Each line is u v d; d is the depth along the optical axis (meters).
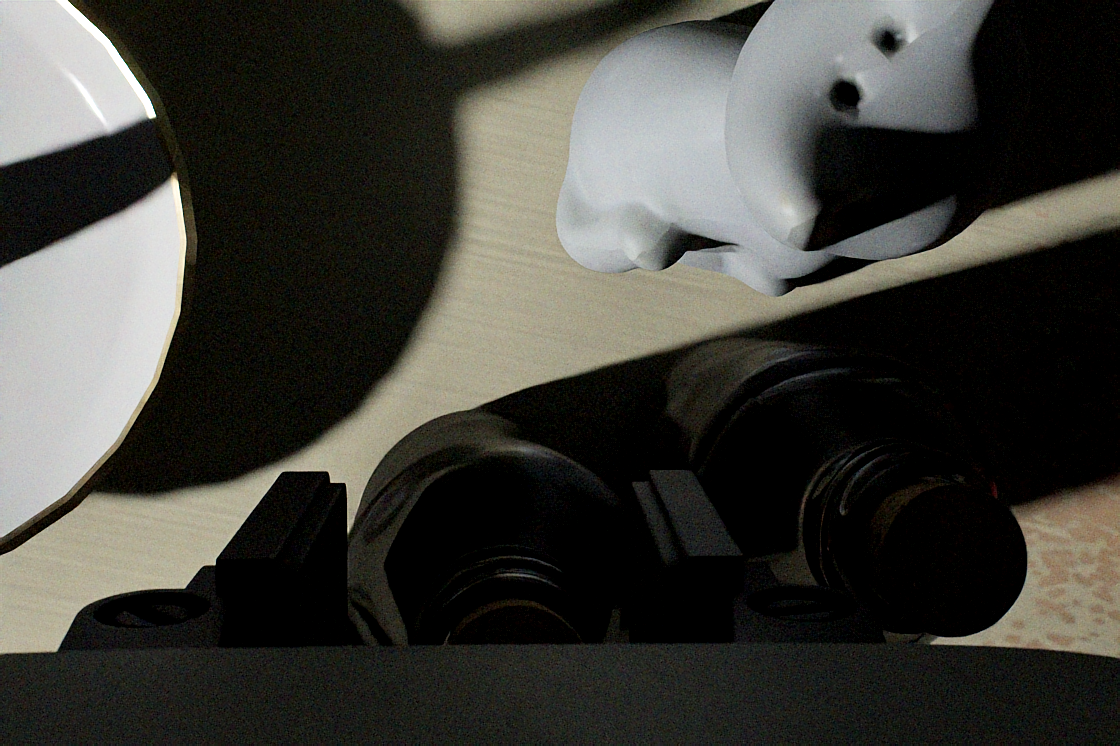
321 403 0.232
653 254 0.201
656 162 0.196
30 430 0.217
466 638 0.133
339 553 0.155
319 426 0.231
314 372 0.232
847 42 0.137
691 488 0.152
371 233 0.233
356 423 0.232
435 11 0.235
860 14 0.136
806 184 0.129
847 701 0.075
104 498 0.227
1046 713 0.074
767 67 0.141
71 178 0.220
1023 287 0.245
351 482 0.232
